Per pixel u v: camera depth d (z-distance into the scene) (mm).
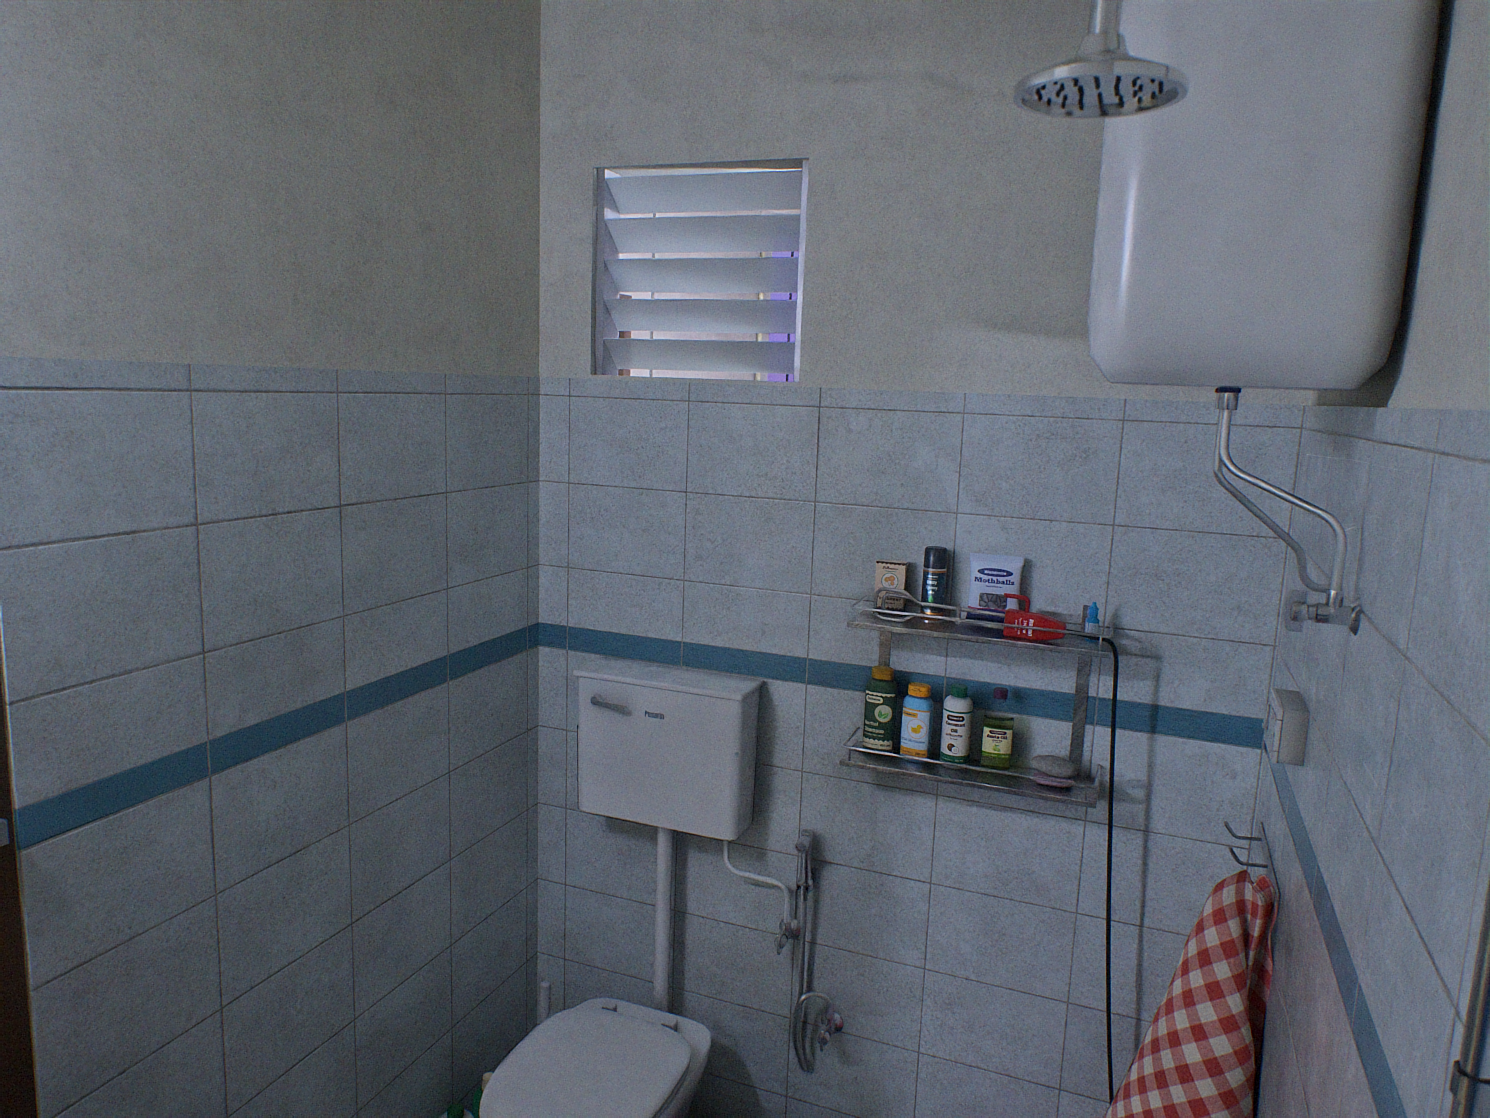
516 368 2330
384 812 2043
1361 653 1212
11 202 1287
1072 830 2109
